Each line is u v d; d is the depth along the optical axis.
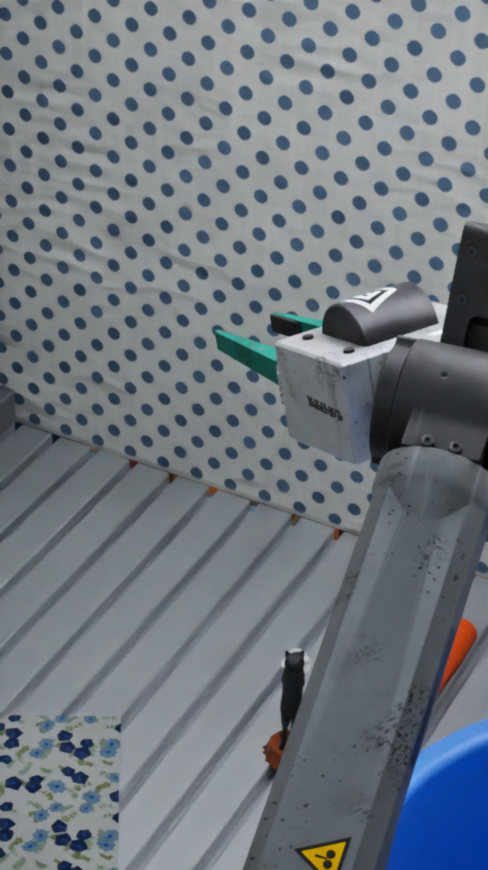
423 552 0.783
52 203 1.610
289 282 1.535
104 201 1.582
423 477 0.793
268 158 1.485
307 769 0.739
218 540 1.629
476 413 0.806
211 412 1.643
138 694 1.460
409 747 0.745
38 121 1.573
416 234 1.457
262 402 1.611
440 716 1.468
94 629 1.520
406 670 0.756
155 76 1.496
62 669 1.479
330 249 1.501
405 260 1.473
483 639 1.542
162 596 1.557
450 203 1.429
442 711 1.473
